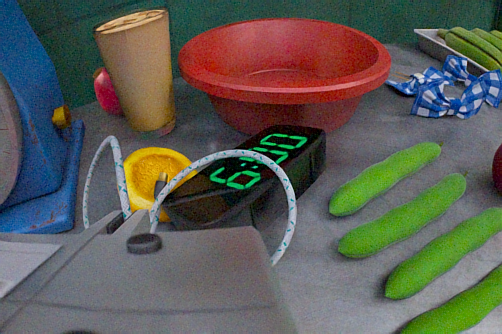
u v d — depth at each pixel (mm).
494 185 272
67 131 334
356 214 264
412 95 427
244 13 545
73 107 525
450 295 190
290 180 237
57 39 432
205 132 373
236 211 201
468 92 344
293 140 269
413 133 352
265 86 271
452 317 159
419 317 169
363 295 204
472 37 479
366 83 280
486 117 379
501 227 213
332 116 328
